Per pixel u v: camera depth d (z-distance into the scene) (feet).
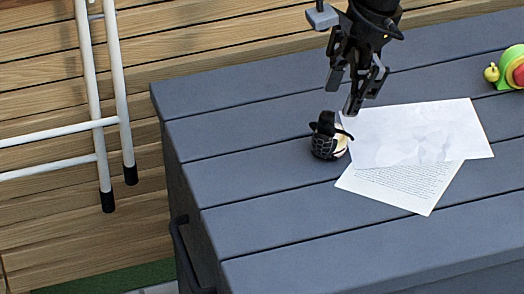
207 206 5.770
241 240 5.570
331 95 6.397
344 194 5.788
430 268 5.397
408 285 5.420
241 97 6.414
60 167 6.952
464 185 5.805
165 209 7.568
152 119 7.158
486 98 6.326
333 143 5.905
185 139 6.158
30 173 6.916
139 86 6.942
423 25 7.279
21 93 6.761
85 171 7.203
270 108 6.330
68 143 7.040
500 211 5.655
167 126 6.249
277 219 5.670
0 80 6.652
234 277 5.388
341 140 5.936
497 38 6.745
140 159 7.270
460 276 5.590
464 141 6.055
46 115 6.912
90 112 6.758
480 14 7.356
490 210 5.663
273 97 6.422
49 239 7.513
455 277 5.583
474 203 5.704
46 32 6.552
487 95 6.365
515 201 5.704
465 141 6.054
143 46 6.790
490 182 5.815
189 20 6.774
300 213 5.696
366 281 5.340
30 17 6.466
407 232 5.569
